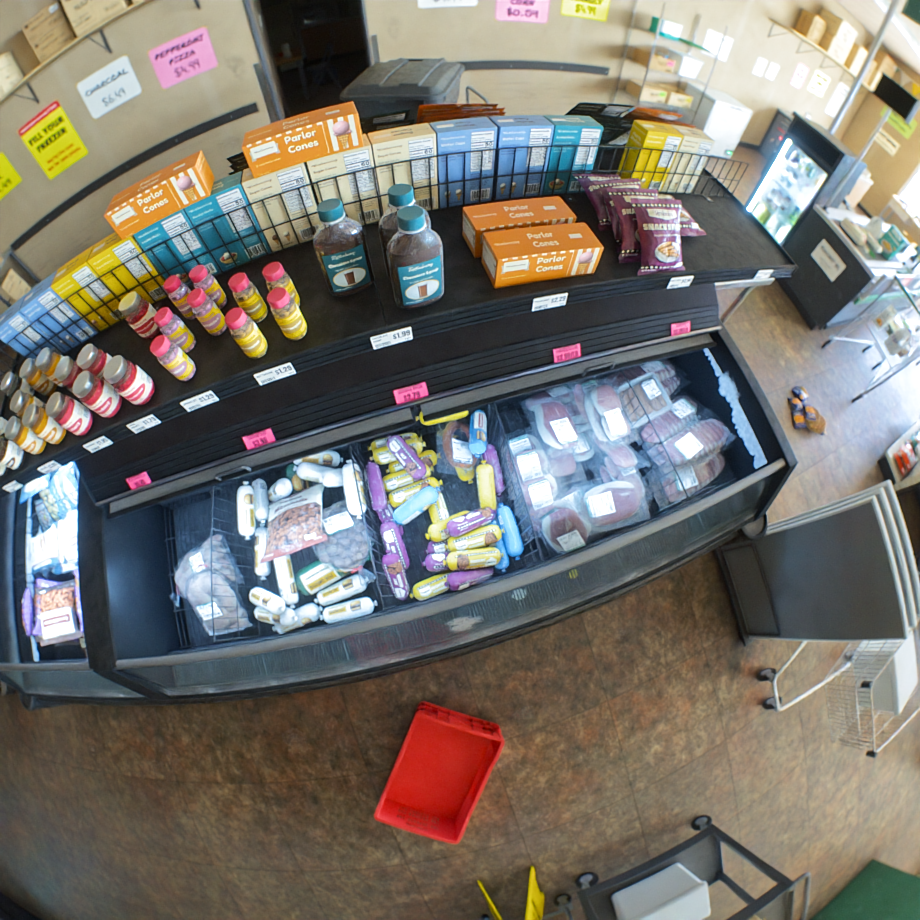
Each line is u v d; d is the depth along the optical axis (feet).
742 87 9.042
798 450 6.454
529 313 3.505
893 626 2.183
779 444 3.430
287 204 2.211
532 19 7.154
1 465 1.854
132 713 4.780
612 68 8.976
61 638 3.340
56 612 3.422
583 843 4.048
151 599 3.716
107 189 7.892
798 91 8.409
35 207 6.605
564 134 2.198
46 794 3.501
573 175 2.530
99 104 5.296
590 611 5.593
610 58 8.570
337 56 16.539
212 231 2.152
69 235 8.366
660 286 2.475
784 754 4.167
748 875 3.065
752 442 3.869
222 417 3.283
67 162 6.174
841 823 2.950
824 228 5.934
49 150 5.405
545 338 3.584
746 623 5.083
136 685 2.989
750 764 4.234
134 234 1.857
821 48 5.194
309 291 2.375
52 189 6.555
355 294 2.346
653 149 2.358
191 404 2.142
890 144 7.377
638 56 7.999
